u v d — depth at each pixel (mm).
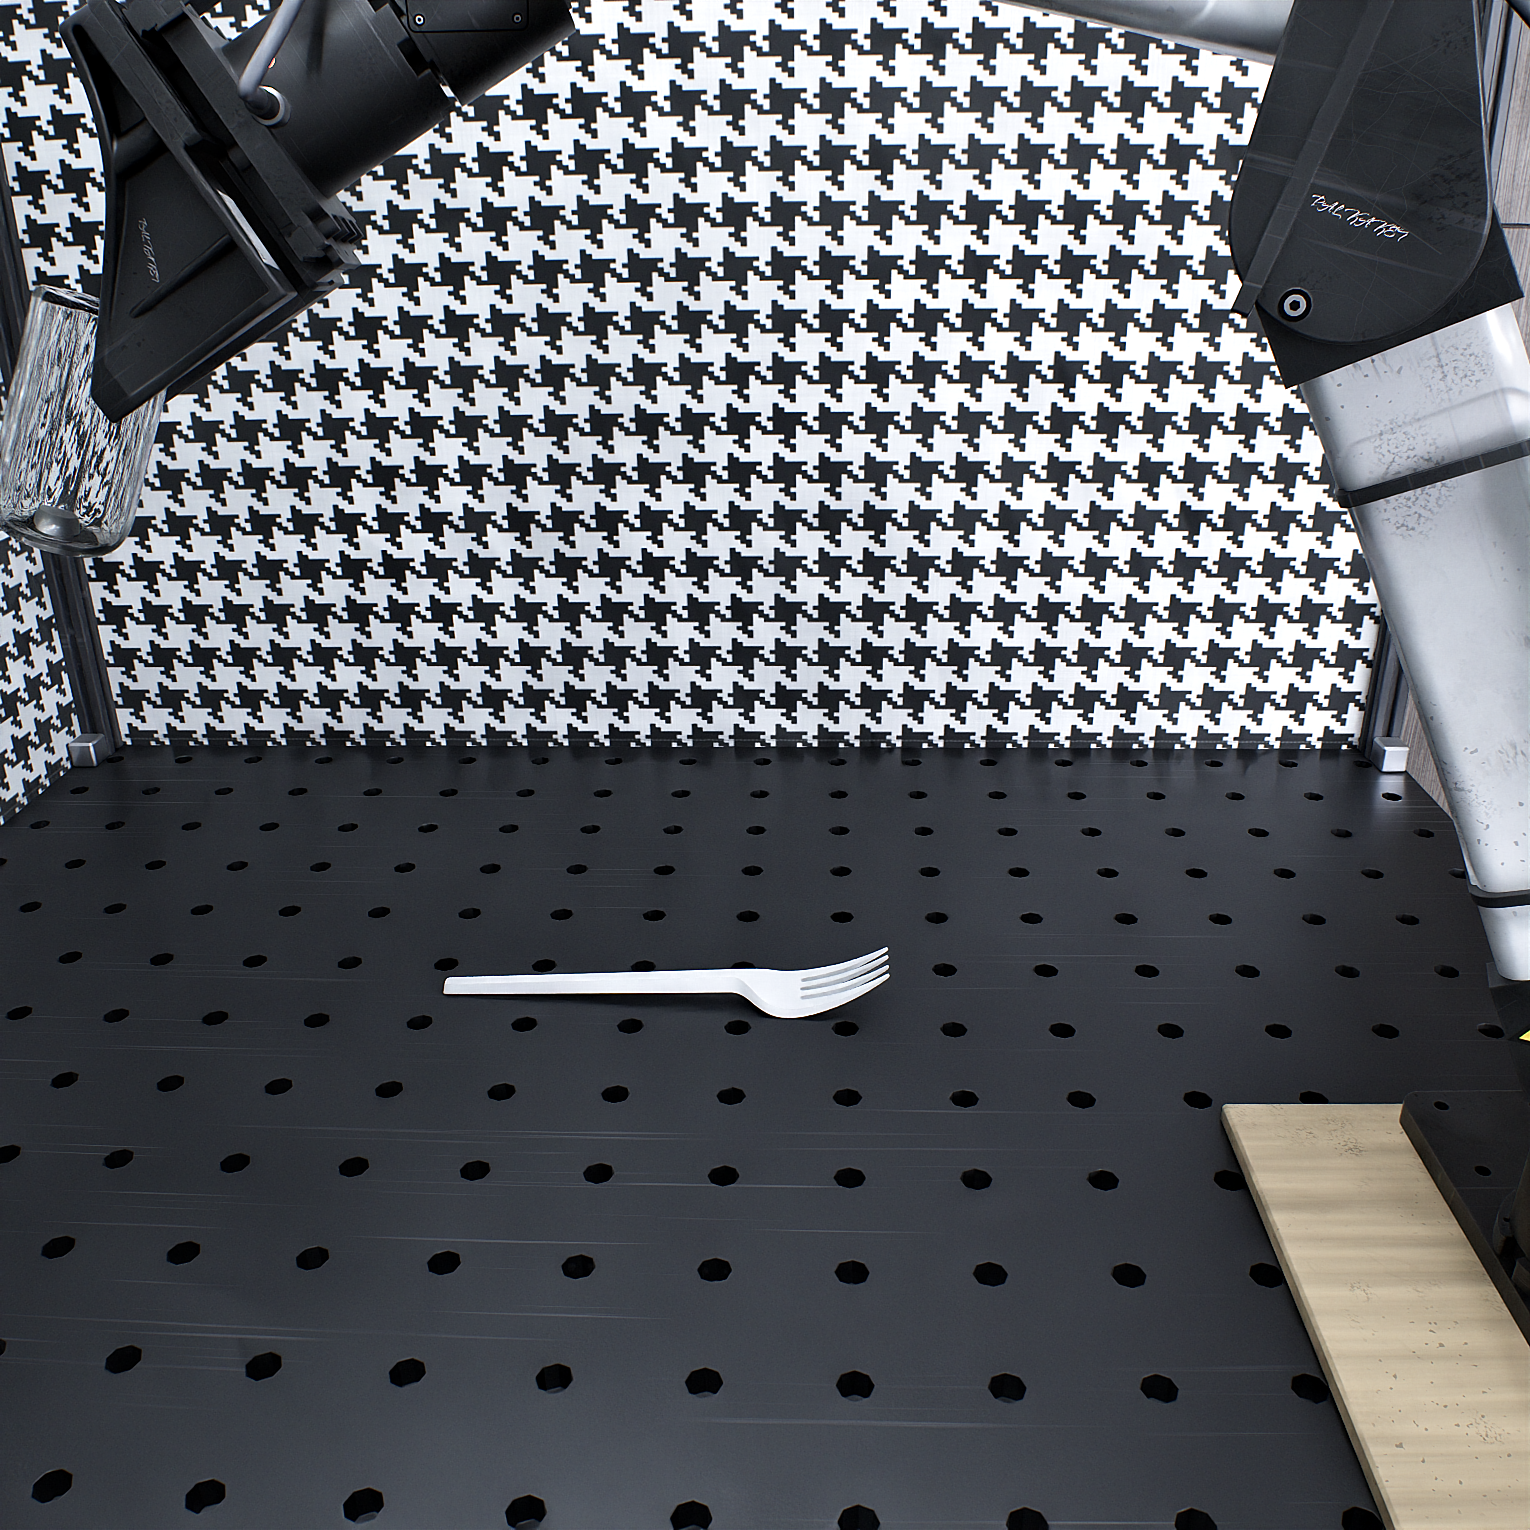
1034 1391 442
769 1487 411
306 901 751
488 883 768
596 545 888
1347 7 314
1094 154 778
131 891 763
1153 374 828
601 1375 451
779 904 742
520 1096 591
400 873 780
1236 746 928
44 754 892
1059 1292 482
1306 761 907
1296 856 783
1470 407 351
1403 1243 487
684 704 931
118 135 407
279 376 850
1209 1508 400
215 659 931
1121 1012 643
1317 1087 587
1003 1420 432
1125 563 878
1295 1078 593
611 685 928
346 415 858
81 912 742
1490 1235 475
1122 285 808
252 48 420
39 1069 609
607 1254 503
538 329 832
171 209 423
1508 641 374
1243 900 738
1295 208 335
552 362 840
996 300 814
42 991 669
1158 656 903
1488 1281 468
